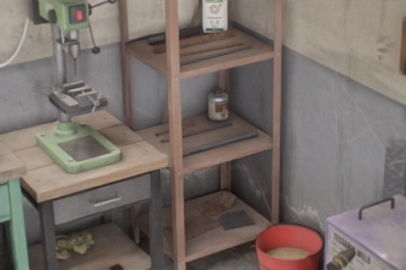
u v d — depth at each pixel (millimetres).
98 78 4053
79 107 3523
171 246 4125
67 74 3971
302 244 4055
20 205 3299
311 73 3843
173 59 3665
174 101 3735
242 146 4044
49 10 3465
